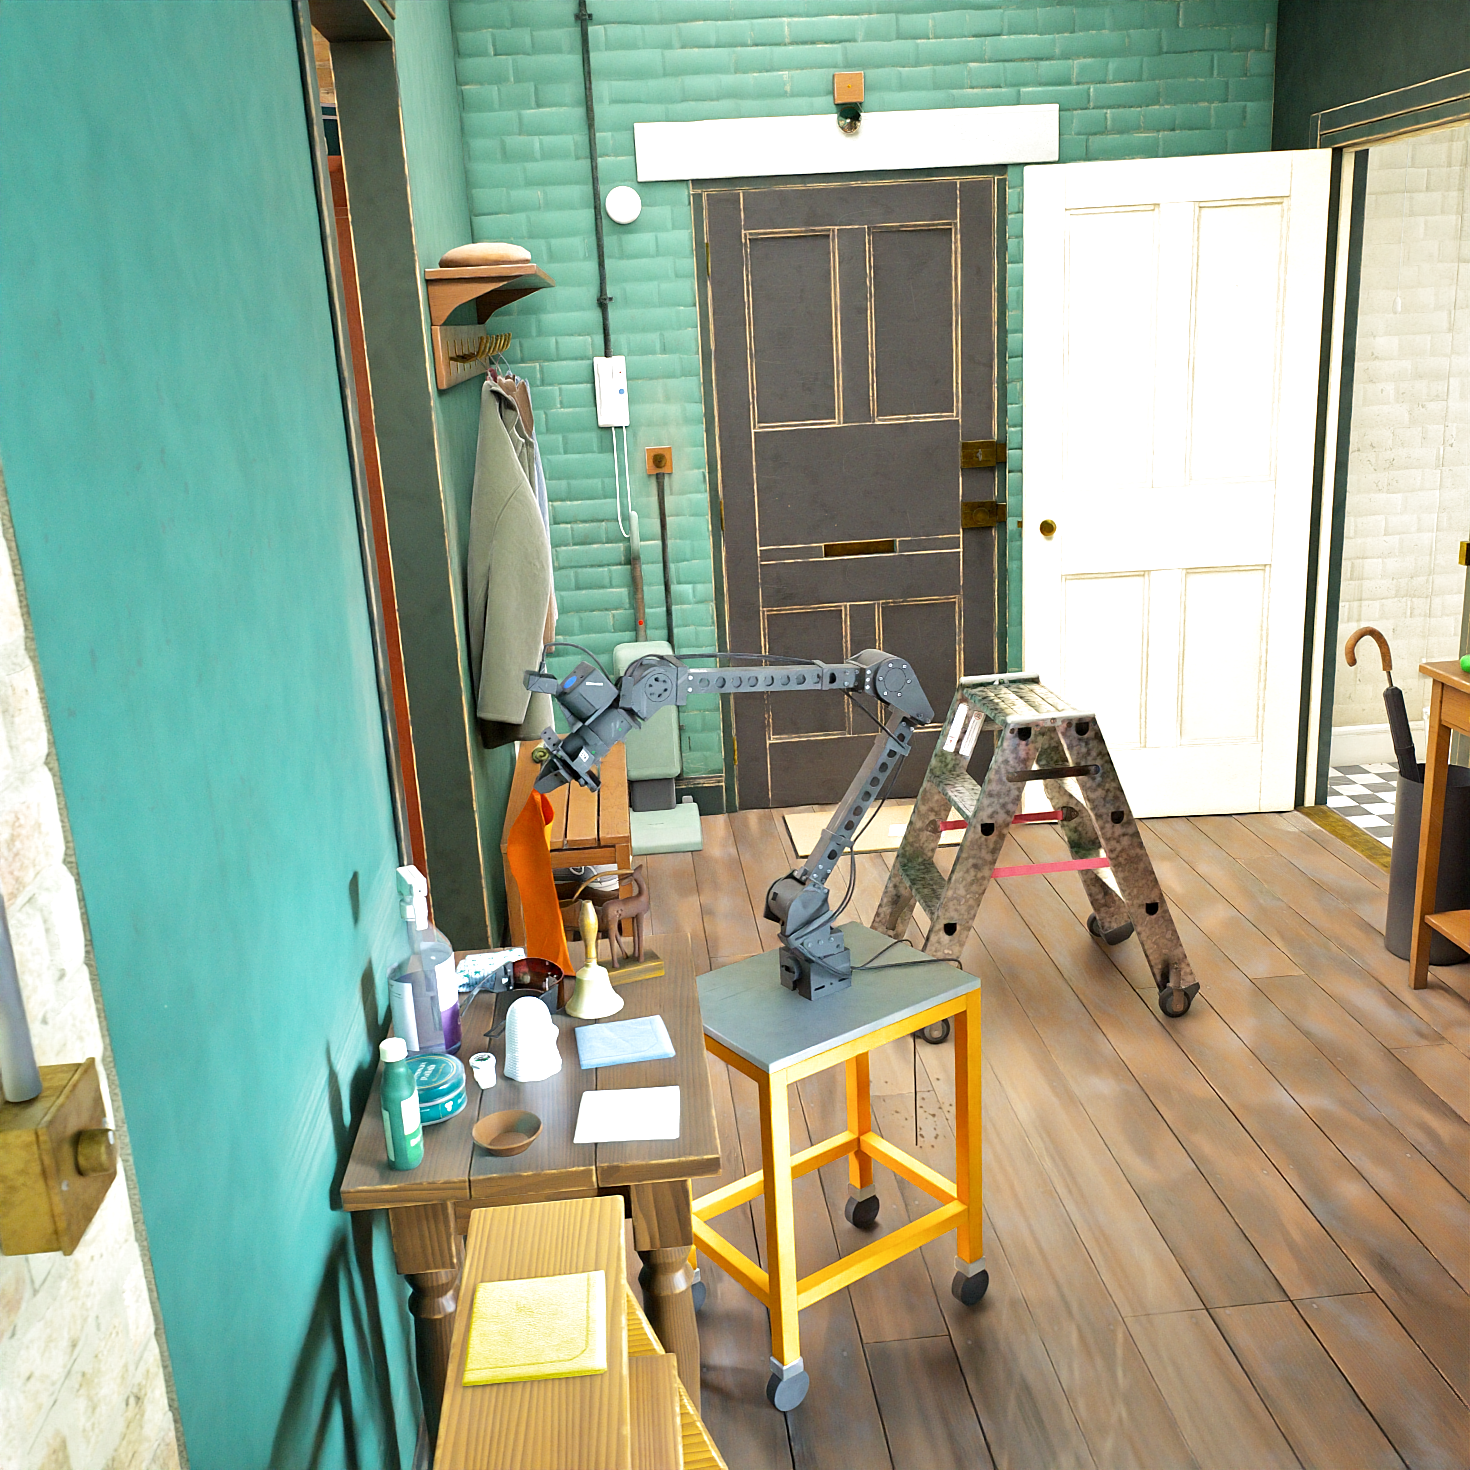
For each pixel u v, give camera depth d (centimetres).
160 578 124.4
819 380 480.4
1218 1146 300.5
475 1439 129.3
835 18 450.6
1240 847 459.7
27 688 95.8
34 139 103.7
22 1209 85.1
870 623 502.8
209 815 133.4
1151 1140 303.9
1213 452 455.9
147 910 115.0
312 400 193.7
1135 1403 232.4
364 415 334.6
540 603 356.4
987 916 418.5
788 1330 230.1
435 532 327.8
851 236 467.7
